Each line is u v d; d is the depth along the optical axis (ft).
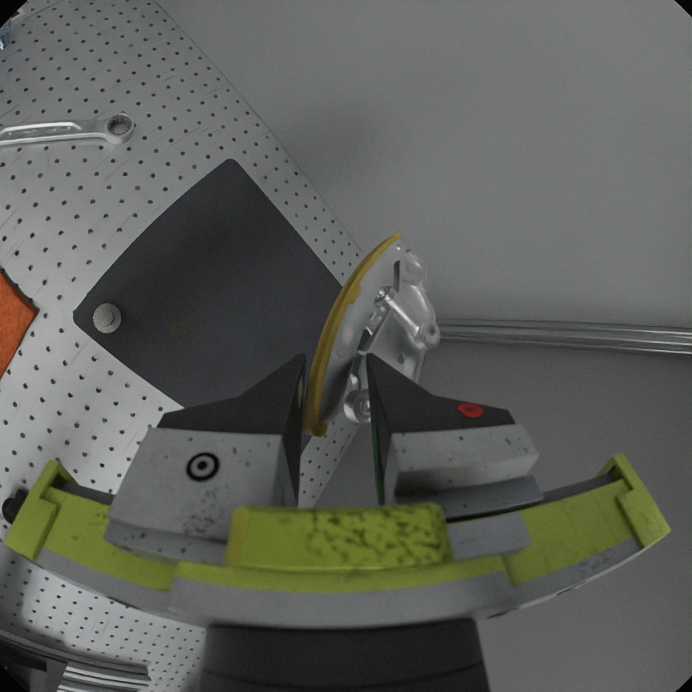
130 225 0.904
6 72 0.344
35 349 0.694
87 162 0.734
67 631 0.592
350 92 0.926
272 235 1.326
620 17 0.270
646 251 0.773
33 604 0.521
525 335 1.423
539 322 1.406
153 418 1.021
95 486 0.839
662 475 0.699
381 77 0.823
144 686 0.702
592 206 0.806
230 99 1.082
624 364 1.060
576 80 0.510
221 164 1.111
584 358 1.221
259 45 0.841
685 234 0.609
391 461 0.234
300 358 0.404
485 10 0.470
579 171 0.741
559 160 0.757
